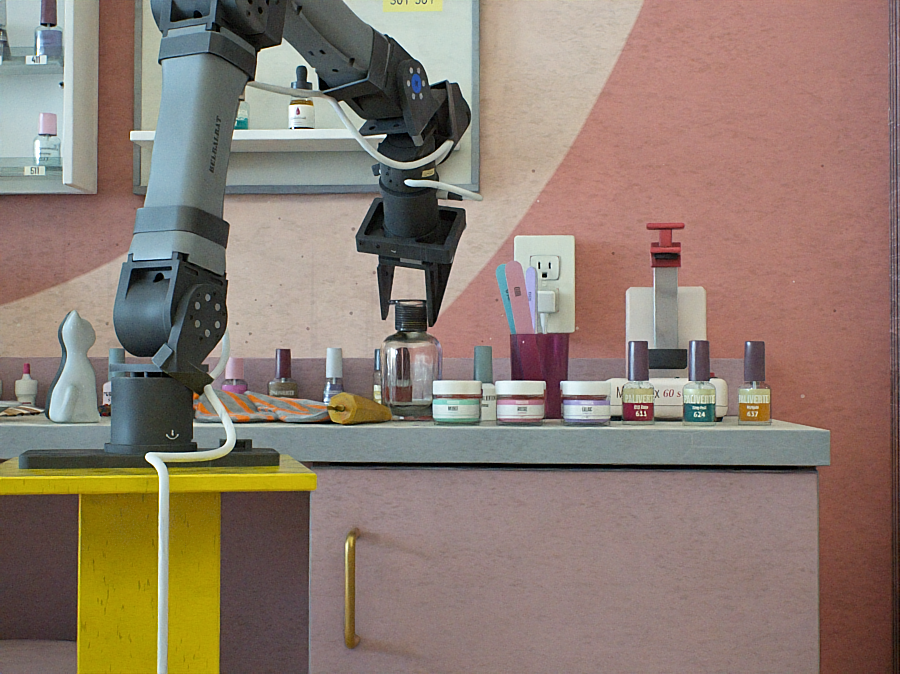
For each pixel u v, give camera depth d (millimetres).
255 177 1713
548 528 1273
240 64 1082
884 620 1656
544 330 1649
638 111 1695
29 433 1299
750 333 1677
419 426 1294
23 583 1658
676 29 1694
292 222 1722
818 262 1674
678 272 1686
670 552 1264
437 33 1702
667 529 1265
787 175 1680
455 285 1705
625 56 1698
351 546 1248
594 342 1691
